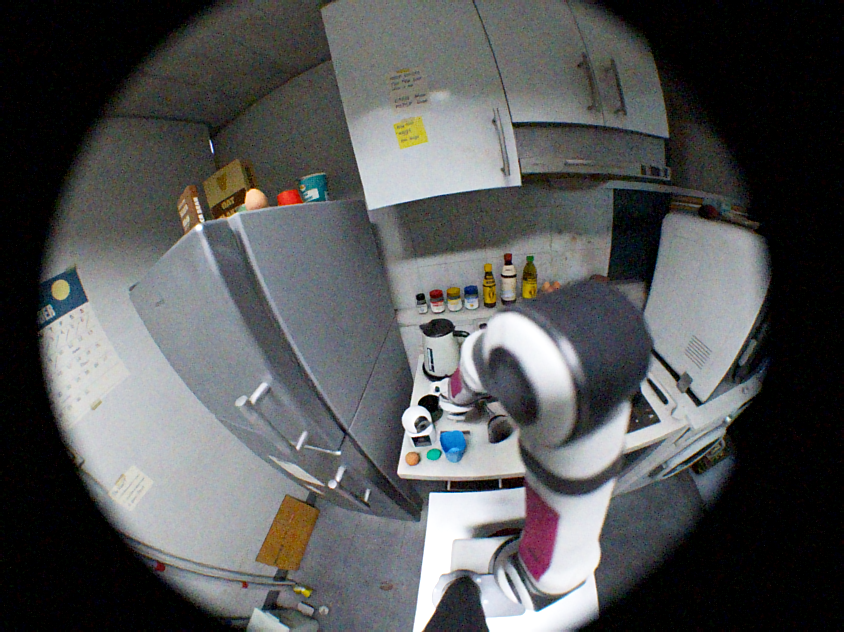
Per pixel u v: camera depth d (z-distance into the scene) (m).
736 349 0.174
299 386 0.316
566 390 0.055
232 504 0.548
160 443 0.383
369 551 0.738
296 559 0.645
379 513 0.815
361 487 0.515
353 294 0.551
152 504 0.249
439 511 0.390
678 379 0.413
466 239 0.831
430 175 0.474
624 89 0.219
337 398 0.416
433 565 0.270
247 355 0.259
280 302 0.302
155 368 0.446
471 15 0.219
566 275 0.814
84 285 0.218
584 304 0.067
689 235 0.325
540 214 0.719
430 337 0.735
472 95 0.351
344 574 0.608
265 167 0.783
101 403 0.228
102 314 0.279
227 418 0.465
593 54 0.195
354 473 0.438
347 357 0.483
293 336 0.322
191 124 0.490
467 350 0.171
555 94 0.299
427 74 0.337
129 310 0.375
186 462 0.449
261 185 0.831
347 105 0.400
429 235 0.849
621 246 0.688
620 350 0.054
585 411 0.051
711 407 0.254
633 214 0.603
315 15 0.259
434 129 0.413
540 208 0.708
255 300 0.254
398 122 0.414
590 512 0.060
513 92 0.325
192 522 0.346
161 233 0.486
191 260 0.193
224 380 0.327
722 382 0.218
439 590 0.150
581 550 0.060
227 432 0.675
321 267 0.420
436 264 0.906
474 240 0.827
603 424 0.061
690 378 0.343
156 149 0.379
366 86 0.369
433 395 0.683
